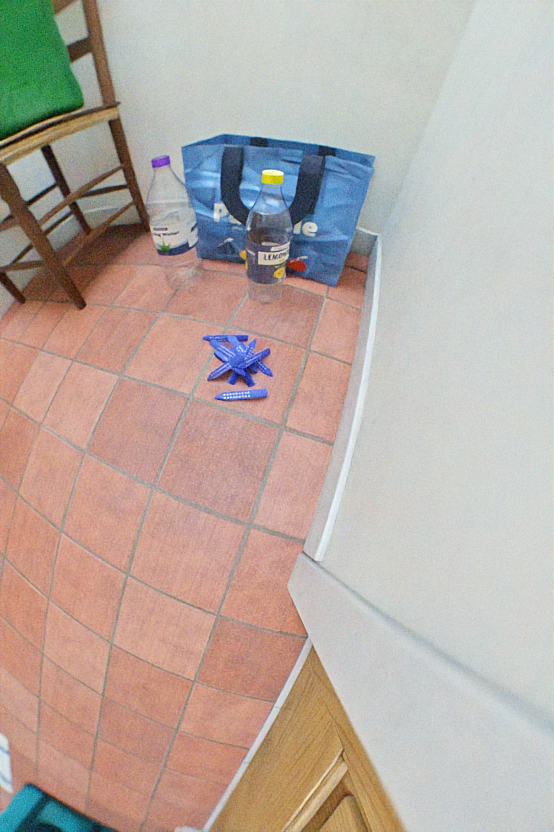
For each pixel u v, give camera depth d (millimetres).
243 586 352
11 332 472
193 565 356
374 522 201
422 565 114
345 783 77
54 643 262
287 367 466
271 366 465
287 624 334
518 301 78
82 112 143
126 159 331
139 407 426
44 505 353
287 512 392
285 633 330
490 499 83
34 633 259
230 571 358
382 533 179
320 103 222
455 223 143
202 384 446
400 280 306
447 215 158
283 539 379
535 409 67
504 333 91
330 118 252
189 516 379
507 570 58
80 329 476
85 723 199
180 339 474
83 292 516
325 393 455
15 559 306
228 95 223
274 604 345
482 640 51
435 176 180
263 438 425
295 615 340
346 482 321
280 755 164
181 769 188
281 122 283
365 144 290
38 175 318
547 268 54
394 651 79
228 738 237
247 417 435
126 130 288
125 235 608
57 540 338
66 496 365
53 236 534
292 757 144
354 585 184
